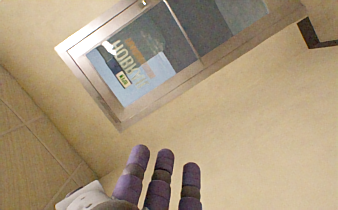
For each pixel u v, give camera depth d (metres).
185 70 1.895
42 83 1.894
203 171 1.167
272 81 1.713
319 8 1.698
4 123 1.516
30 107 1.835
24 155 1.498
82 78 1.880
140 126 2.006
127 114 1.976
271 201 0.764
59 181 1.638
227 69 1.903
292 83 1.477
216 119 1.693
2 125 1.494
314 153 0.845
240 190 0.891
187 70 1.896
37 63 1.855
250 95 1.723
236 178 0.968
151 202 0.126
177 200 1.080
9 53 1.833
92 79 1.896
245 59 1.887
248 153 1.076
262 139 1.111
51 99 1.928
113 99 1.941
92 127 1.997
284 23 1.820
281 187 0.791
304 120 1.052
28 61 1.850
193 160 1.335
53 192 1.533
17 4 1.752
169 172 0.147
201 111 1.986
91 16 1.778
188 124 1.974
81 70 1.877
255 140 1.139
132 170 0.129
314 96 1.187
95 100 1.932
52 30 1.797
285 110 1.227
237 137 1.271
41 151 1.652
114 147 2.048
